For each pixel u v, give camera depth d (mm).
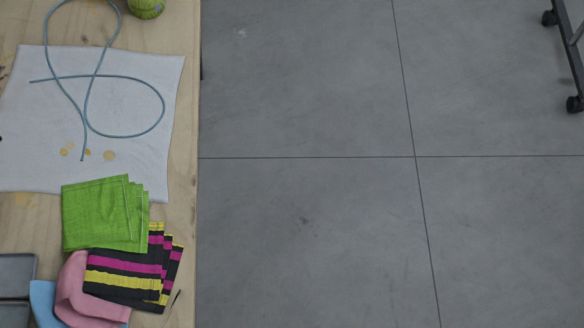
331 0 2313
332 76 2164
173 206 993
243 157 2004
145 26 1144
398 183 1998
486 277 1878
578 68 2120
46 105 1058
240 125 2055
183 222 982
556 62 2252
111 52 1113
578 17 2353
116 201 985
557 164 2066
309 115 2089
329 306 1809
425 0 2342
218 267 1839
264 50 2194
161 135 1046
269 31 2232
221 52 2179
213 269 1836
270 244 1881
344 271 1858
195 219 987
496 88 2185
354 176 1999
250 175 1977
